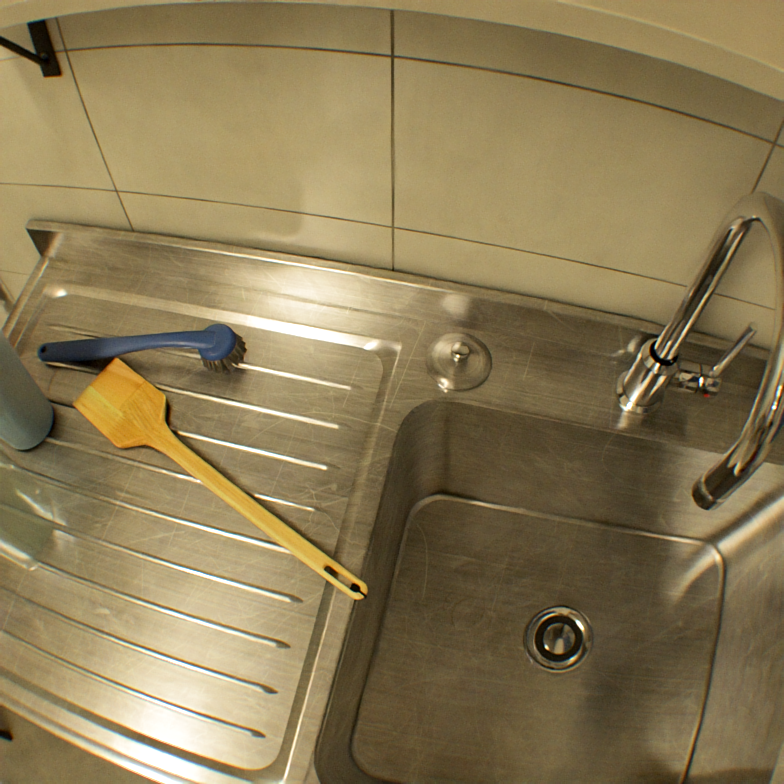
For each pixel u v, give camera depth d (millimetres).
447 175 580
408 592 846
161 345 704
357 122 549
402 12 443
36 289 784
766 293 593
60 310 775
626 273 630
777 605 656
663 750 724
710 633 799
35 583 615
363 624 675
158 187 676
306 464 677
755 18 265
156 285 780
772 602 671
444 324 745
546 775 722
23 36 501
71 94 570
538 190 569
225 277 762
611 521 870
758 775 516
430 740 753
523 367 720
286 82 524
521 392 706
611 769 719
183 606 609
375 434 686
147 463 678
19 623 593
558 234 610
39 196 727
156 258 758
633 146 498
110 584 618
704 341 662
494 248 648
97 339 726
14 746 1241
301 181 627
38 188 713
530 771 727
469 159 558
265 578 624
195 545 639
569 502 848
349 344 743
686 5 261
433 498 905
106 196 705
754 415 357
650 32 253
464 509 898
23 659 574
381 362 732
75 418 705
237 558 633
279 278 741
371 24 458
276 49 495
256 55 504
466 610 833
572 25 263
